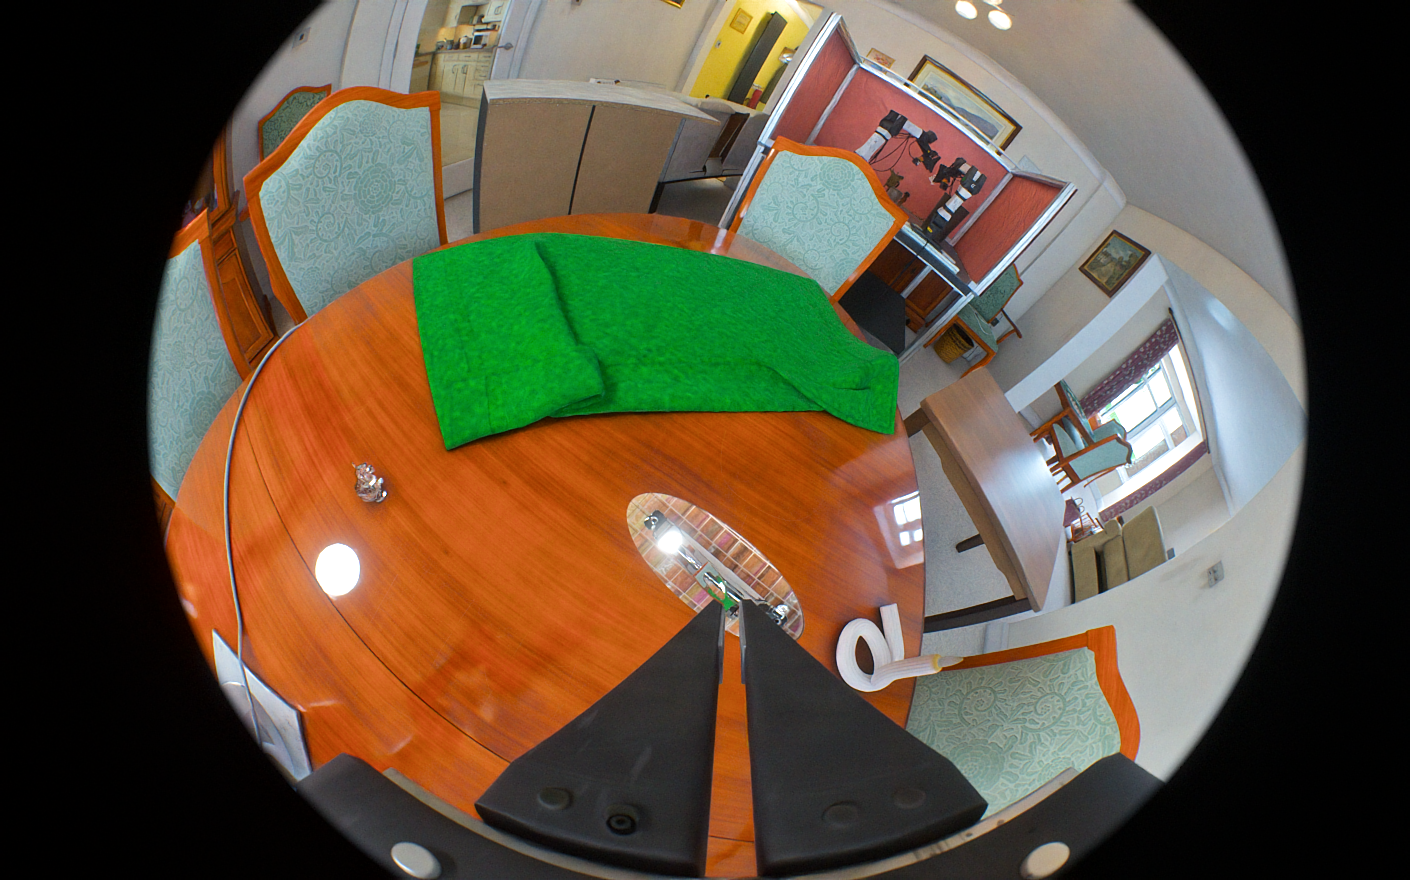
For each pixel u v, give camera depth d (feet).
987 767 0.647
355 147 0.765
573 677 0.771
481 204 3.273
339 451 0.741
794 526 1.370
